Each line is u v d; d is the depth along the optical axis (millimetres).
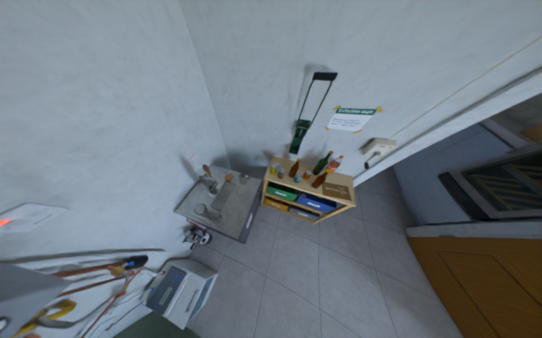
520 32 581
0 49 446
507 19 567
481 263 1334
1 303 388
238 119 1181
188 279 1135
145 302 1076
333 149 1076
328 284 1466
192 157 1101
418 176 1999
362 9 583
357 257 1617
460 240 1429
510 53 609
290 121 1009
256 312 1343
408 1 560
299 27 651
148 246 994
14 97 464
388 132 860
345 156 1092
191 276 1145
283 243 1681
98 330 929
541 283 1175
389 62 653
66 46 506
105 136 604
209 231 1771
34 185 523
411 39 606
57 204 571
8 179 492
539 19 566
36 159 509
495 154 1572
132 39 622
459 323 1395
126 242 838
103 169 630
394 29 597
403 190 2142
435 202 1744
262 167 1674
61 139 528
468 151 1715
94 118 570
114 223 743
